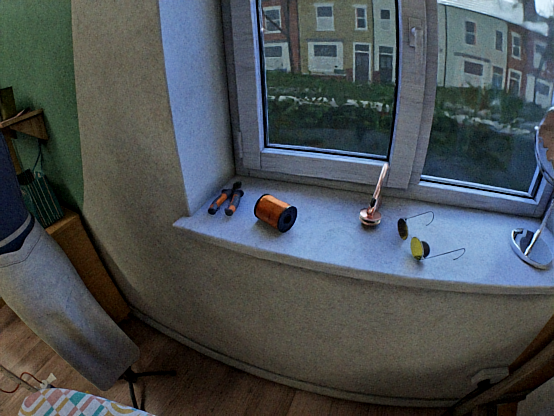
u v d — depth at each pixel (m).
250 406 0.821
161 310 1.046
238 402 0.844
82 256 0.964
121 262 0.977
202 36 0.526
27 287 0.401
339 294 0.505
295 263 0.457
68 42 0.529
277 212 0.500
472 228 0.425
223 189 0.672
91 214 0.900
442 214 0.498
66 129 0.714
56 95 0.663
